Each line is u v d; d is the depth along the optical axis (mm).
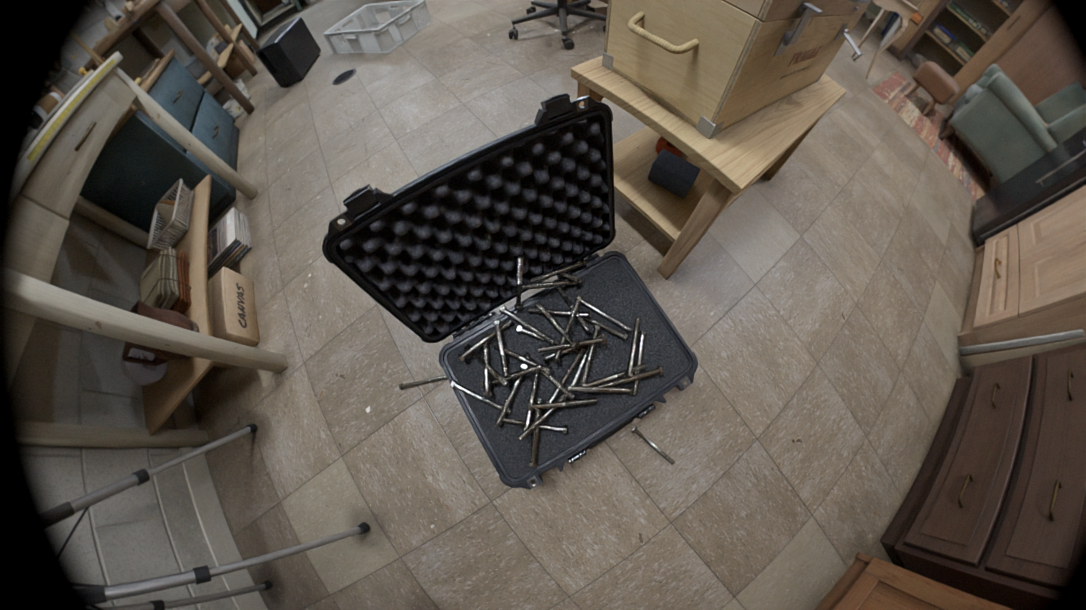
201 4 692
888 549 496
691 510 597
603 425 551
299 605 463
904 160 1032
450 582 534
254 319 715
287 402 654
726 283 776
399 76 1108
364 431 643
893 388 672
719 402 677
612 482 622
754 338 728
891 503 558
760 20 234
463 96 1027
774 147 426
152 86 436
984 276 709
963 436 479
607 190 522
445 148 929
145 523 280
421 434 648
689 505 601
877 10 1892
